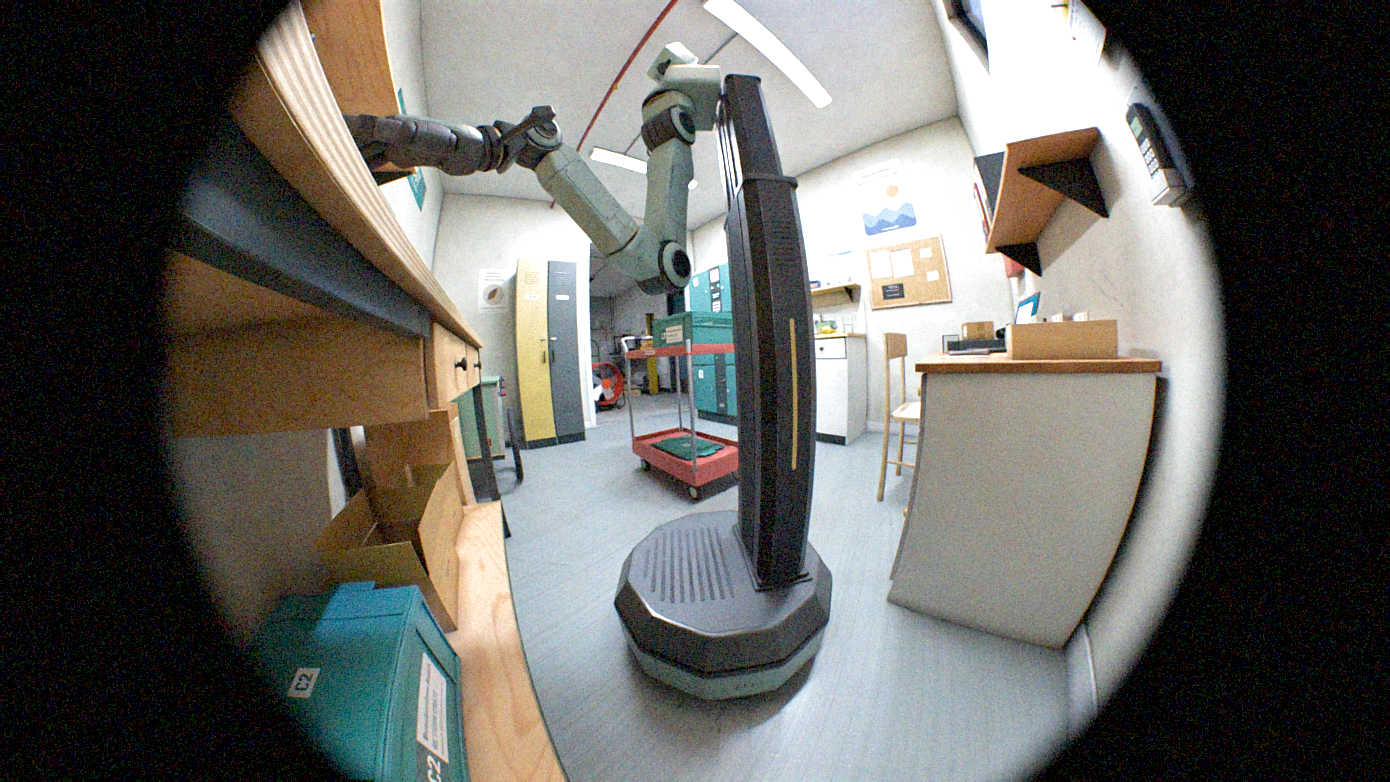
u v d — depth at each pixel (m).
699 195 3.028
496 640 0.339
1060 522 0.226
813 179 2.394
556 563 0.859
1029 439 0.318
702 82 0.480
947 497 0.464
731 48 1.069
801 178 2.502
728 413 2.968
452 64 0.762
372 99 0.306
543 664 0.420
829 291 2.398
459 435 1.079
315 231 0.057
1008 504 0.338
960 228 1.409
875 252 2.025
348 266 0.093
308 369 0.172
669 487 1.584
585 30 0.853
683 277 0.527
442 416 0.900
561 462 1.998
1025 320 0.626
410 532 0.478
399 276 0.163
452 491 0.745
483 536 0.705
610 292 7.705
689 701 0.359
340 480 0.523
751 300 0.514
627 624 0.460
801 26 0.843
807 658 0.392
